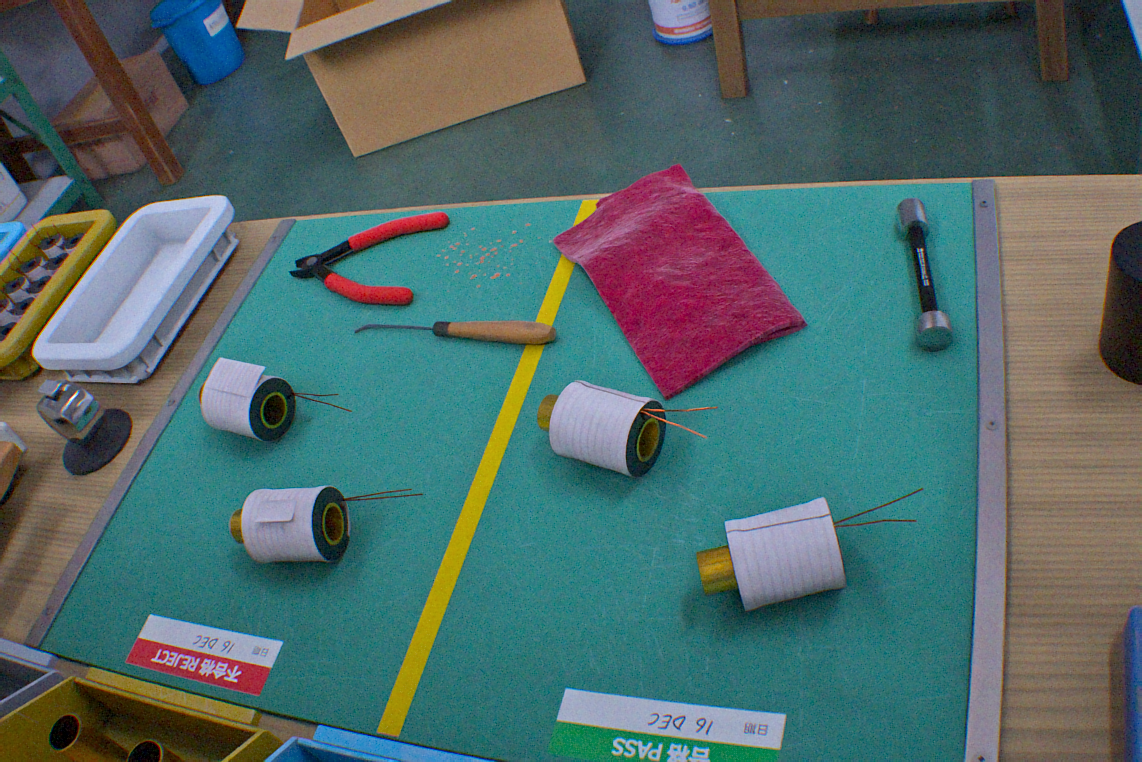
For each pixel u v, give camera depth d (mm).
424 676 458
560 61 2277
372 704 455
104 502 611
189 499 592
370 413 597
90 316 739
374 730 445
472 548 504
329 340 659
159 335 695
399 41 2198
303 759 413
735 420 511
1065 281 510
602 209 654
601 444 487
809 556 405
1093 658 369
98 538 589
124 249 771
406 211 746
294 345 667
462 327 611
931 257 549
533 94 2332
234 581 534
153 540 576
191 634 516
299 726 461
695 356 539
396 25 2170
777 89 2081
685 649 430
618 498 499
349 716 454
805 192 621
